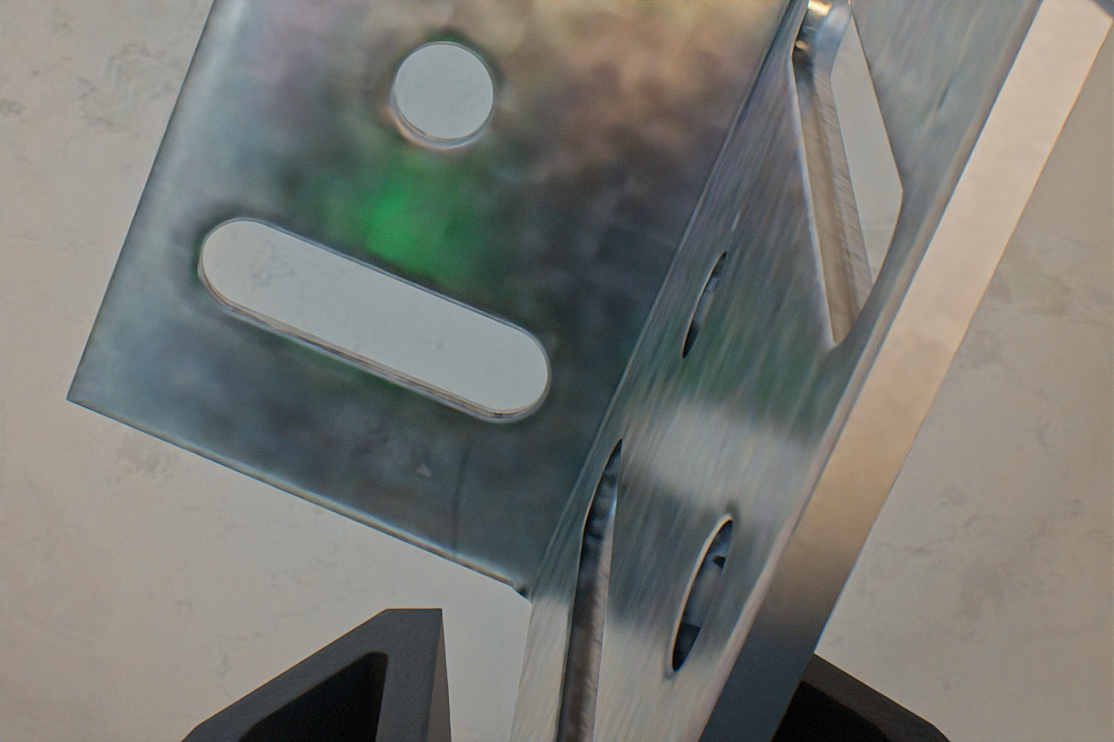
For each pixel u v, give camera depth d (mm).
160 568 345
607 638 123
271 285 336
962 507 330
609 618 126
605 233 162
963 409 328
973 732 335
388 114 162
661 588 112
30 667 350
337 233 165
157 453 342
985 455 329
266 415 168
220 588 344
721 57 159
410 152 163
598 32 159
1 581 348
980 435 328
